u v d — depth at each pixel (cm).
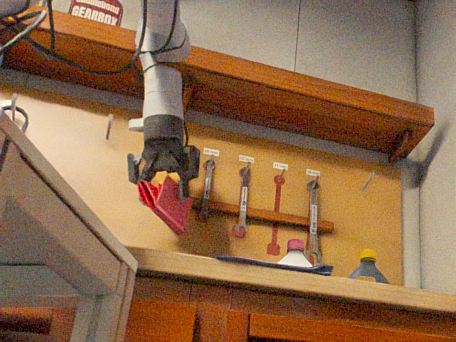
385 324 116.1
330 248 174.6
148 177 136.1
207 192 164.5
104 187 157.5
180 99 138.9
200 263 105.4
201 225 163.1
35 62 159.3
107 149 161.7
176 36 137.4
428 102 201.9
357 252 177.3
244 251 164.7
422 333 118.2
